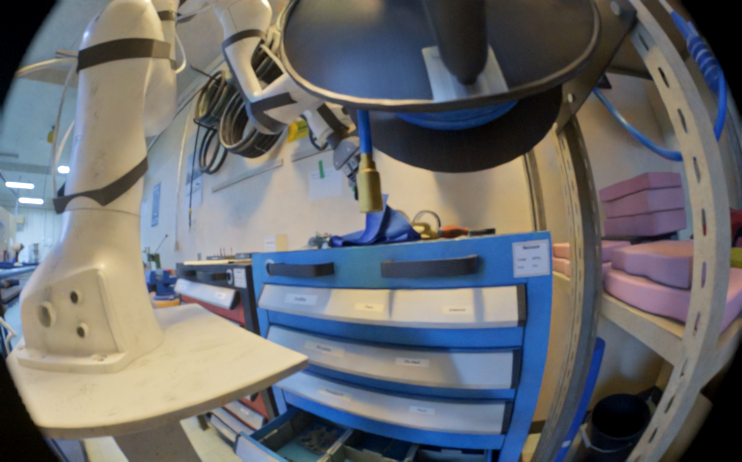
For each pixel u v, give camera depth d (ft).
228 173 4.993
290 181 4.110
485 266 1.024
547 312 0.869
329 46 0.553
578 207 0.936
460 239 1.084
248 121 4.797
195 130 6.147
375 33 0.495
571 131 0.992
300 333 1.500
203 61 6.156
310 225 3.887
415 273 1.027
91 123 0.319
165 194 7.073
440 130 0.919
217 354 0.564
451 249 1.101
